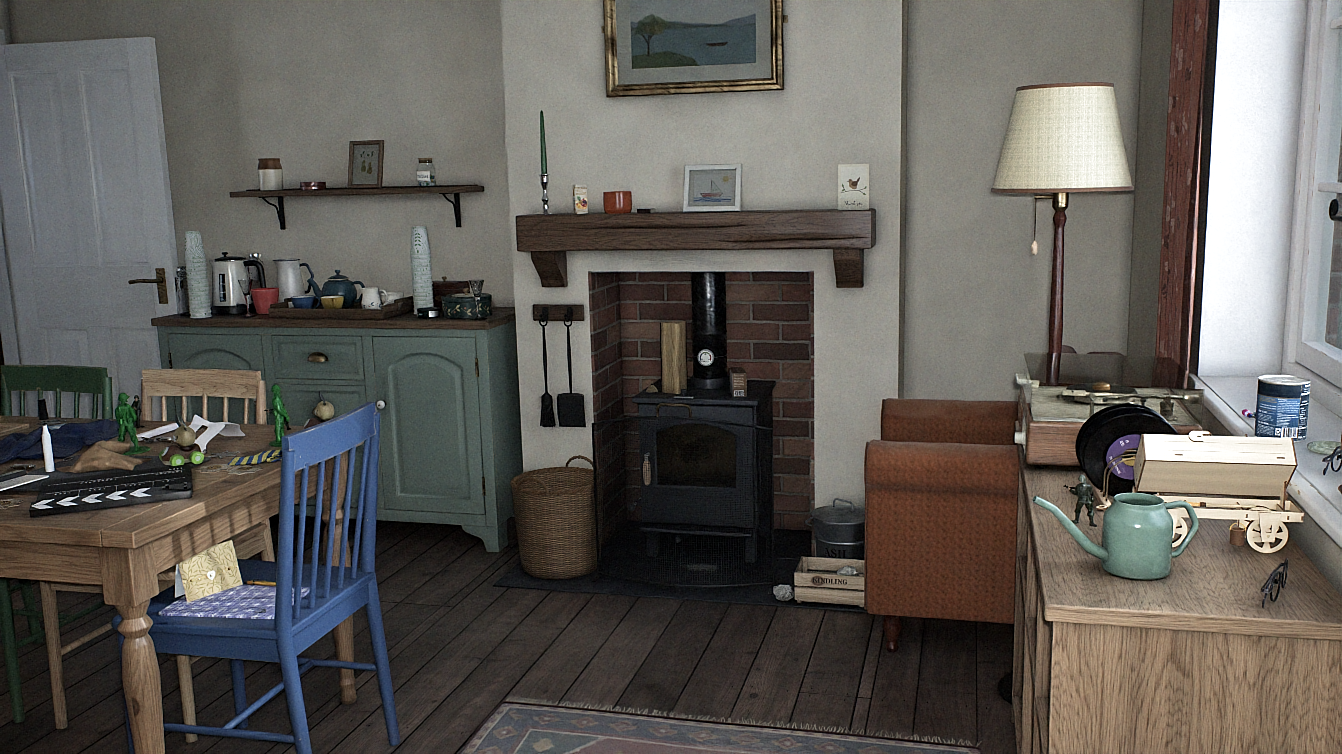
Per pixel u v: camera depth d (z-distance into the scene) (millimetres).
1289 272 2701
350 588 2689
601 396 4281
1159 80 3480
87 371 3328
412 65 4528
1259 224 2708
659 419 4067
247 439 2927
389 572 4122
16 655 3016
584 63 4001
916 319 4227
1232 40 2652
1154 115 3562
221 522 2544
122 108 4717
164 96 4822
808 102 3839
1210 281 2757
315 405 4390
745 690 3119
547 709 3025
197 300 4447
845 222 3729
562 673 3253
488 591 3909
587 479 4191
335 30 4581
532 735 2885
